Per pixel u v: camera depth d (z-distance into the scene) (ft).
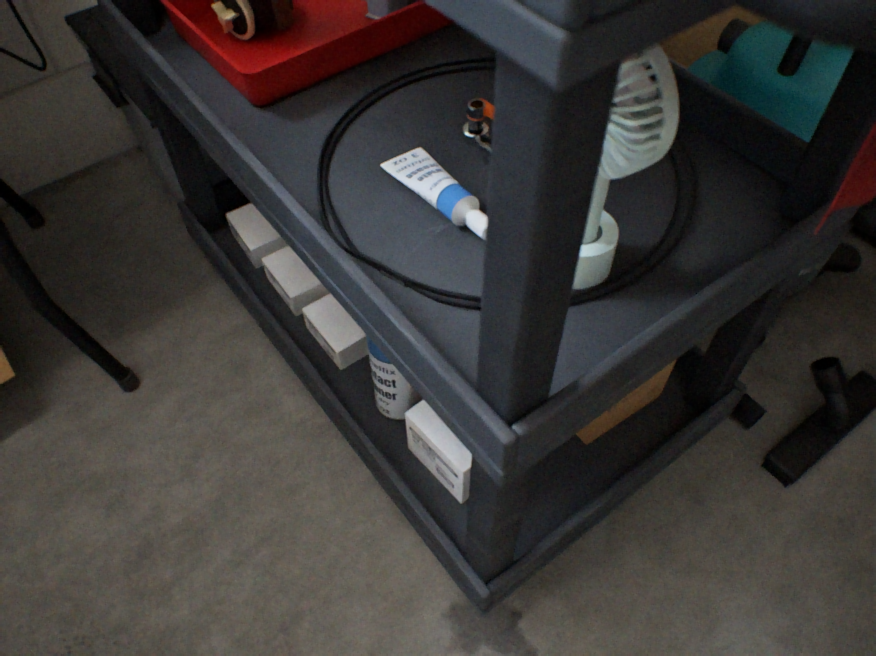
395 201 2.227
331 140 2.414
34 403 3.620
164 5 2.730
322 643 2.903
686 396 3.011
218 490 3.316
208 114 2.274
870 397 3.433
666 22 0.880
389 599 3.005
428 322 1.938
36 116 4.301
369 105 2.522
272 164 2.345
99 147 4.684
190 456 3.425
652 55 1.468
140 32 2.804
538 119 0.961
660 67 1.469
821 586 3.000
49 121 4.370
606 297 1.980
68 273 4.155
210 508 3.263
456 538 2.706
